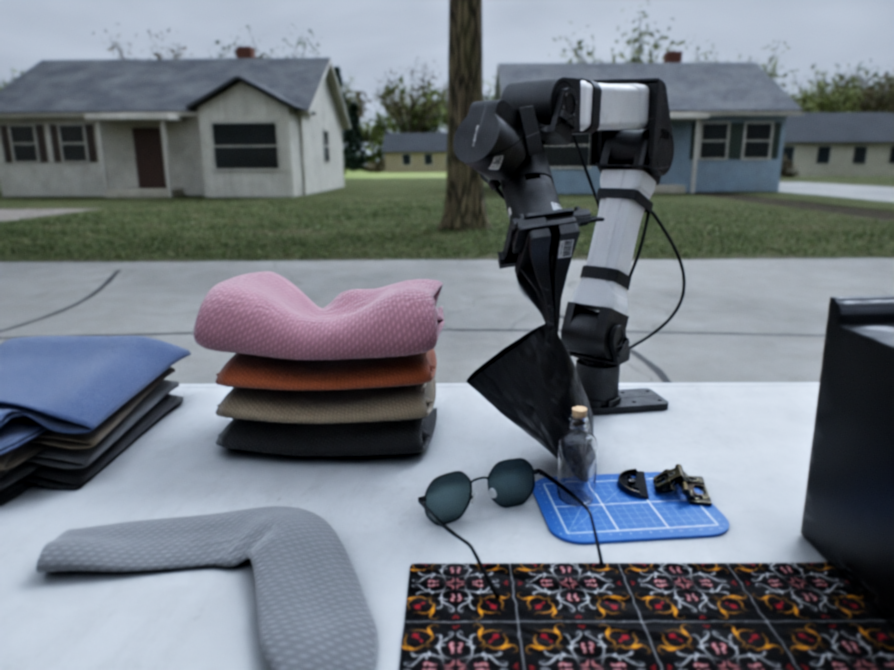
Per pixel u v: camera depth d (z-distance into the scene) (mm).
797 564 579
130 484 733
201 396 1011
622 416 922
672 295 5502
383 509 678
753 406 957
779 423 895
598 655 474
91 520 659
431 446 828
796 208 15528
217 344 745
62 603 534
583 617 514
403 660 470
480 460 788
